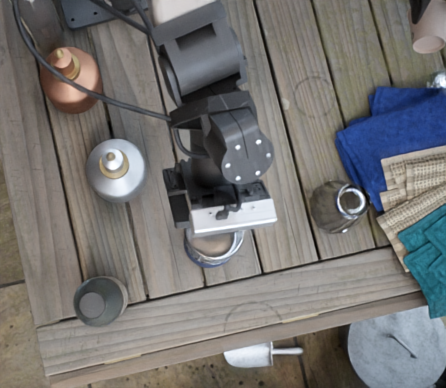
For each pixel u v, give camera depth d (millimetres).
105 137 954
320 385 1631
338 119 954
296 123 954
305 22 971
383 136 906
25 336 1649
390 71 964
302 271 929
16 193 944
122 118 956
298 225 937
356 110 956
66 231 938
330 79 962
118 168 819
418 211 893
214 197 648
